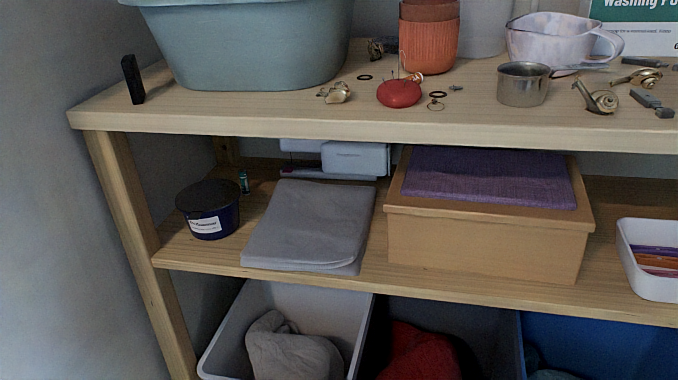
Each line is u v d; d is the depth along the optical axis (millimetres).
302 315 1176
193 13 570
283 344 998
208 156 1012
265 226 775
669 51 636
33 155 591
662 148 463
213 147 1030
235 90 630
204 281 1030
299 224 784
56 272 638
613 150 475
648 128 460
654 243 677
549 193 608
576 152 882
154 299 781
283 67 595
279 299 1170
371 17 845
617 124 472
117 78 728
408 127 513
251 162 996
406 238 662
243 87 624
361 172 884
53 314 638
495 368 1058
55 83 617
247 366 1073
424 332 1045
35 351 613
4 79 547
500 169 668
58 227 636
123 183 667
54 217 629
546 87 522
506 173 658
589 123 478
